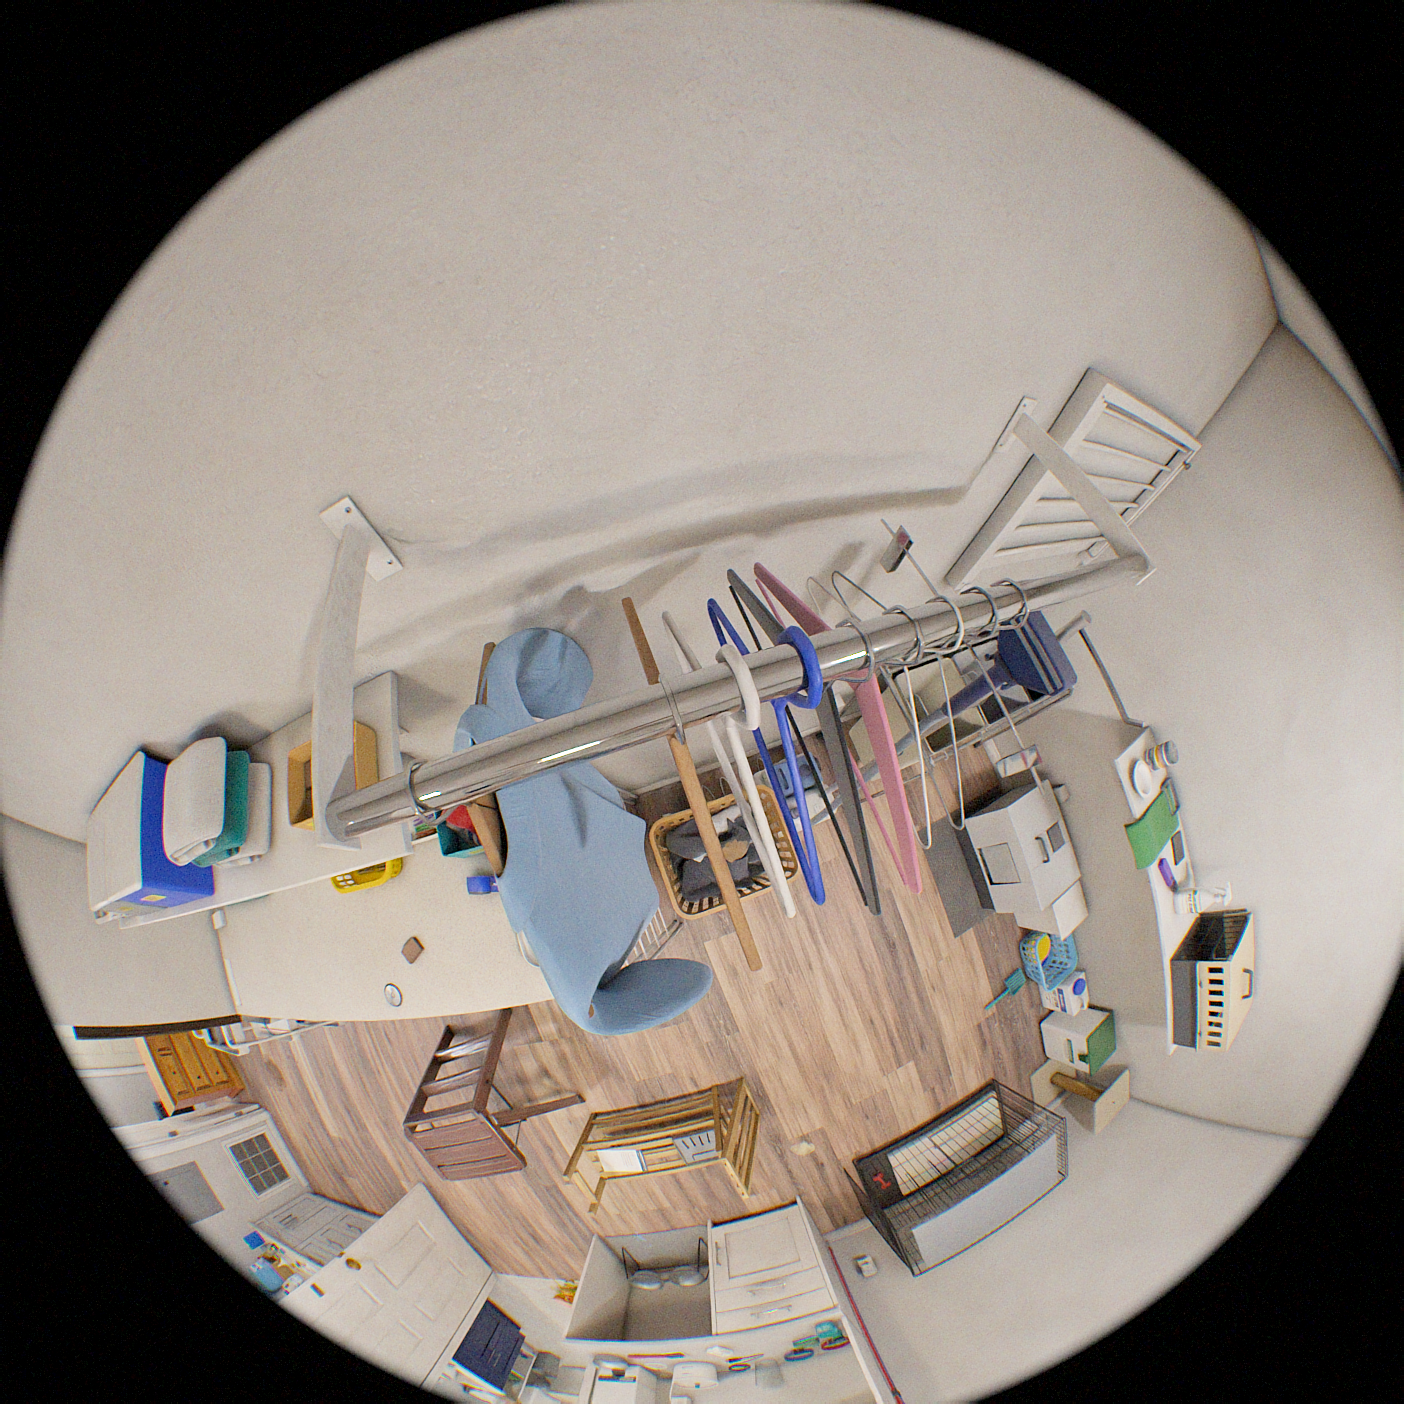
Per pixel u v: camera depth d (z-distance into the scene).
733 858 1.428
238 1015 0.597
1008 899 1.536
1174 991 0.639
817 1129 1.346
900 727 1.364
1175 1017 0.595
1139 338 0.224
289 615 0.321
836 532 0.623
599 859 0.592
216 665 0.285
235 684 0.333
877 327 0.284
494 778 0.218
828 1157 1.273
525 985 0.821
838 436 0.430
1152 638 0.917
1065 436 0.433
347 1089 1.143
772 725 1.644
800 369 0.327
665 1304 0.599
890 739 0.341
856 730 1.730
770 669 0.241
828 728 0.349
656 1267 0.895
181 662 0.232
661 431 0.361
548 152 0.072
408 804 0.207
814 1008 1.592
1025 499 0.585
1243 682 0.564
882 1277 0.570
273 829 0.406
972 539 0.768
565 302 0.201
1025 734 1.727
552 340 0.230
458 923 0.859
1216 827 0.708
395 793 0.205
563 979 0.300
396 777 0.212
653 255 0.183
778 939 1.706
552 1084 1.391
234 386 0.091
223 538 0.186
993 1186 0.700
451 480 0.311
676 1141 1.108
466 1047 1.243
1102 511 0.368
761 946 1.694
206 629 0.238
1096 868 1.356
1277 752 0.441
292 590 0.298
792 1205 1.133
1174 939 0.725
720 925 1.722
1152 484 0.646
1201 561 0.624
